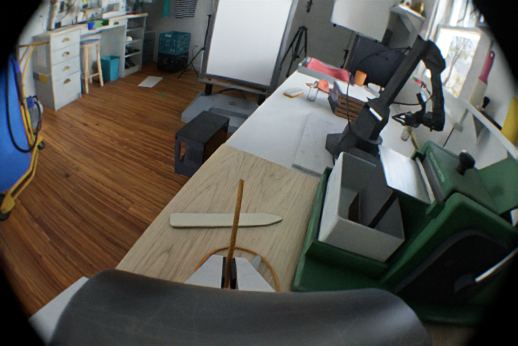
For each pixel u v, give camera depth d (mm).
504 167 186
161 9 2913
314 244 244
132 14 2393
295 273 265
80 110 1981
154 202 1390
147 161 1650
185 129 1484
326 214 271
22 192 1087
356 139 662
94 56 2596
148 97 2415
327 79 1379
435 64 543
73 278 865
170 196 1458
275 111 877
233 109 2132
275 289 244
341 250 240
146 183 1490
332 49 2630
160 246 253
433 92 644
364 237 229
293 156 673
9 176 931
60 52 1590
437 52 484
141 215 1293
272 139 718
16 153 965
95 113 1989
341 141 657
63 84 1826
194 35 3046
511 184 163
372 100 657
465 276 169
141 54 2860
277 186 376
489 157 497
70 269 893
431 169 220
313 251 250
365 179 337
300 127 821
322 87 1237
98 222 1165
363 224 245
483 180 203
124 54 2545
